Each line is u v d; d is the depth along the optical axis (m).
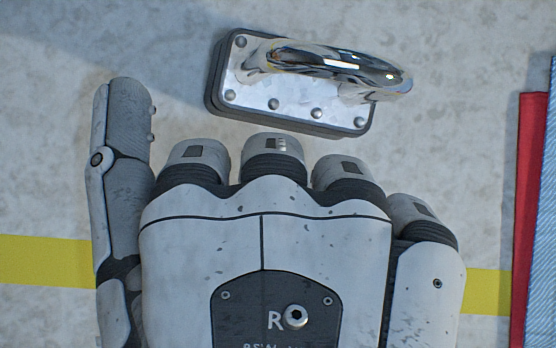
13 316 0.402
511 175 0.426
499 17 0.424
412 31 0.419
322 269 0.259
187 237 0.261
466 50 0.422
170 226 0.263
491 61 0.424
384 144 0.419
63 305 0.405
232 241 0.262
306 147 0.415
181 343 0.247
